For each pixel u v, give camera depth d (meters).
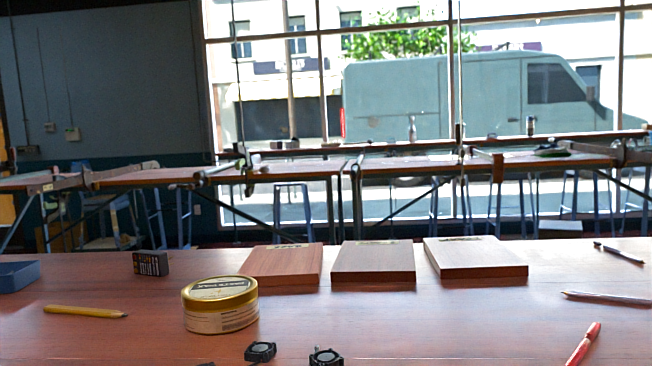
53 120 5.673
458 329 0.597
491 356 0.527
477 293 0.711
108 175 3.063
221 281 0.687
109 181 2.892
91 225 5.806
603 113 8.576
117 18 5.422
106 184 2.897
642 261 0.793
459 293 0.715
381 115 9.002
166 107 5.503
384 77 8.901
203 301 0.613
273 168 3.071
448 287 0.742
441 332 0.591
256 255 0.915
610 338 0.551
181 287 0.814
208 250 1.046
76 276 0.911
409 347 0.558
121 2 5.392
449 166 2.662
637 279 0.730
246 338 0.606
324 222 5.498
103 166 5.685
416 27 5.097
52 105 5.649
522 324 0.600
